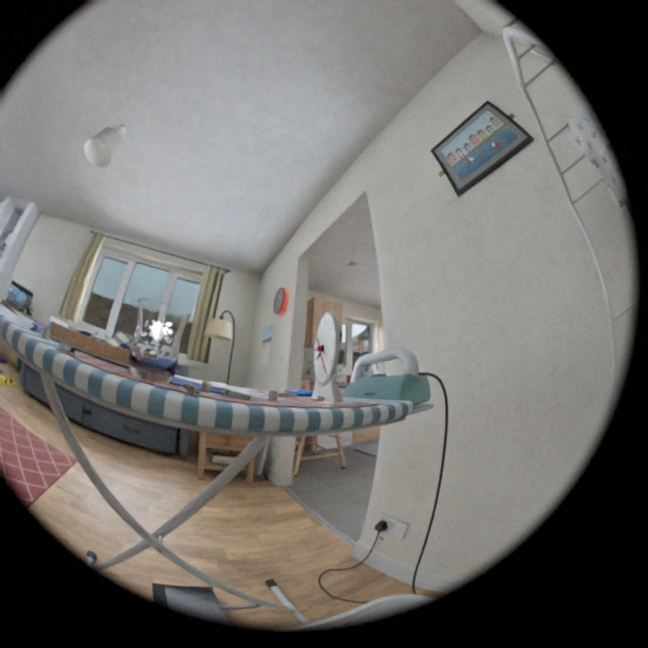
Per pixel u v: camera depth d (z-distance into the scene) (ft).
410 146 2.891
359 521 2.149
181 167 5.091
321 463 5.571
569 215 0.623
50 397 0.515
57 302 5.755
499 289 1.391
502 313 1.314
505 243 1.372
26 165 2.909
